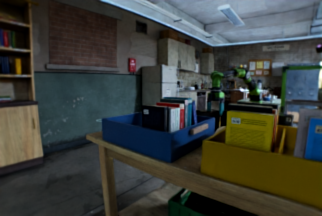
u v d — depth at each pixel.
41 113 2.457
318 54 4.766
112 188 1.035
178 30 4.981
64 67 2.631
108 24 3.212
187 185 0.656
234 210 1.026
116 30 3.371
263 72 5.859
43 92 2.455
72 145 2.877
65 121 2.767
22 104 1.921
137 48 3.862
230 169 0.488
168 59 4.224
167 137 0.625
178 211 0.862
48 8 2.364
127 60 3.679
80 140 2.991
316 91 4.576
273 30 6.305
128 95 3.792
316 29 4.342
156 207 1.171
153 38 4.230
